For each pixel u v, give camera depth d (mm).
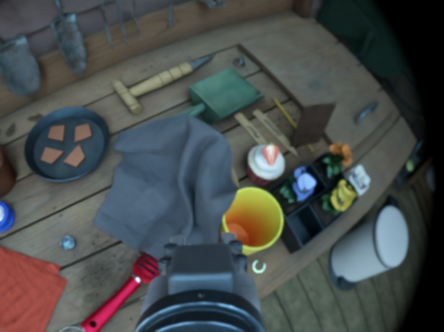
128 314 421
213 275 121
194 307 115
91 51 583
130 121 567
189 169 420
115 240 475
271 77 546
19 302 454
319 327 974
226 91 545
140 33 587
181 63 611
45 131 591
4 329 433
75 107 580
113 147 549
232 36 626
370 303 915
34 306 447
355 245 882
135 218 479
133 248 464
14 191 551
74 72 579
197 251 146
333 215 363
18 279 471
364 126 437
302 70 524
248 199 363
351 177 326
